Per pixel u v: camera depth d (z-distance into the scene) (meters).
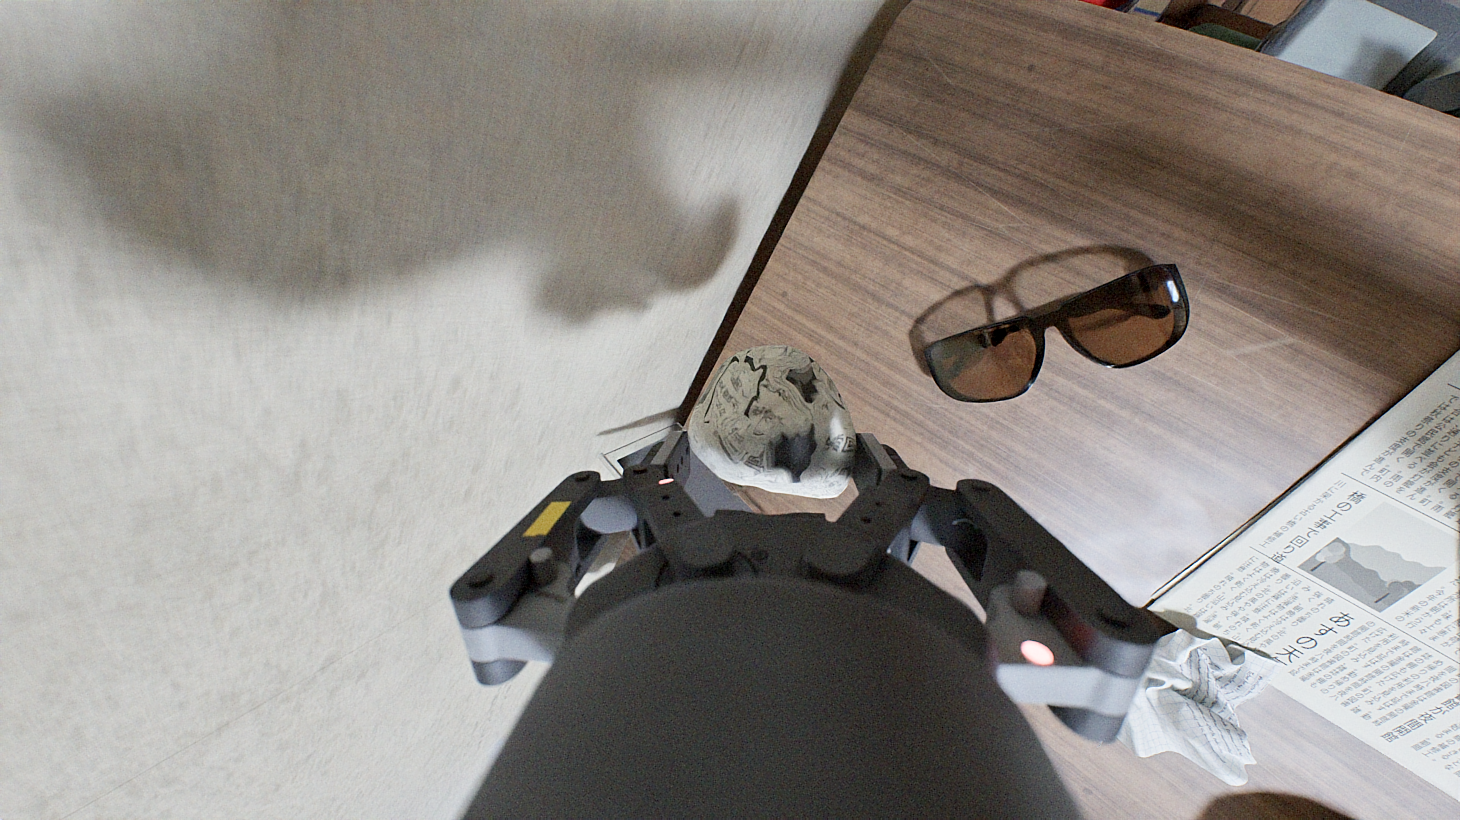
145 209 0.093
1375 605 0.226
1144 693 0.292
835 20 0.276
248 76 0.094
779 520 0.103
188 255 0.102
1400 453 0.211
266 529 0.160
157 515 0.128
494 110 0.141
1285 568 0.243
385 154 0.124
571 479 0.128
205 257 0.105
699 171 0.252
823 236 0.335
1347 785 0.248
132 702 0.154
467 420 0.216
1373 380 0.213
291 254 0.119
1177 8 0.398
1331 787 0.252
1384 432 0.213
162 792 0.189
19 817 0.141
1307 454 0.231
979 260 0.289
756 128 0.275
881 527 0.088
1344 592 0.232
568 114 0.164
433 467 0.215
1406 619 0.221
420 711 0.376
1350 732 0.241
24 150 0.076
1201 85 0.222
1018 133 0.265
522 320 0.207
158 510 0.127
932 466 0.332
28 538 0.106
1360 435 0.218
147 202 0.092
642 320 0.299
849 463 0.150
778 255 0.356
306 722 0.249
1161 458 0.264
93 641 0.132
